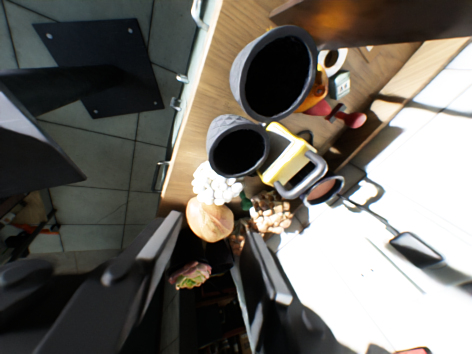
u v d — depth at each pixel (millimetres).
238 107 244
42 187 302
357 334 267
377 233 250
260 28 189
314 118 298
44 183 298
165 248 53
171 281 361
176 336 1074
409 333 220
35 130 242
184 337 1010
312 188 254
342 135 343
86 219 1482
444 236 195
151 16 770
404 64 275
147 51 848
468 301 187
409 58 270
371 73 269
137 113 1025
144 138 1141
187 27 829
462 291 192
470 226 196
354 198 312
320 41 180
